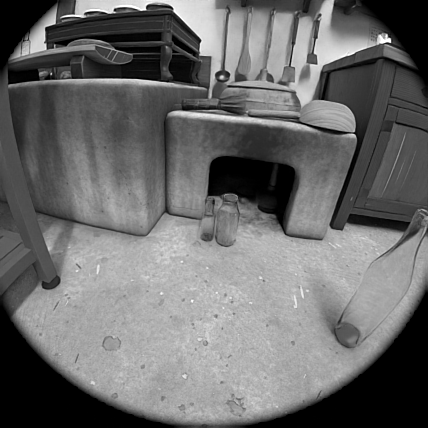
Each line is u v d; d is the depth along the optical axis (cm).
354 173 65.0
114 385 28.2
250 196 93.9
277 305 45.2
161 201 70.5
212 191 95.6
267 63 103.8
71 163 57.1
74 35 72.0
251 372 32.4
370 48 55.4
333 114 52.1
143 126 50.8
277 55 105.5
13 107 53.0
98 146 53.0
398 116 55.5
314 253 62.0
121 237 62.2
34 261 38.8
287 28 99.2
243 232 69.2
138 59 112.8
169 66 116.4
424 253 62.4
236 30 104.2
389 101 54.7
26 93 50.5
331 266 57.2
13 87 51.1
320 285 50.8
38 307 38.2
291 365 33.4
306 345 36.9
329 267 56.8
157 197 66.5
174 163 66.3
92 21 68.8
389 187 65.1
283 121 59.5
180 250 59.4
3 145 29.0
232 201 56.0
